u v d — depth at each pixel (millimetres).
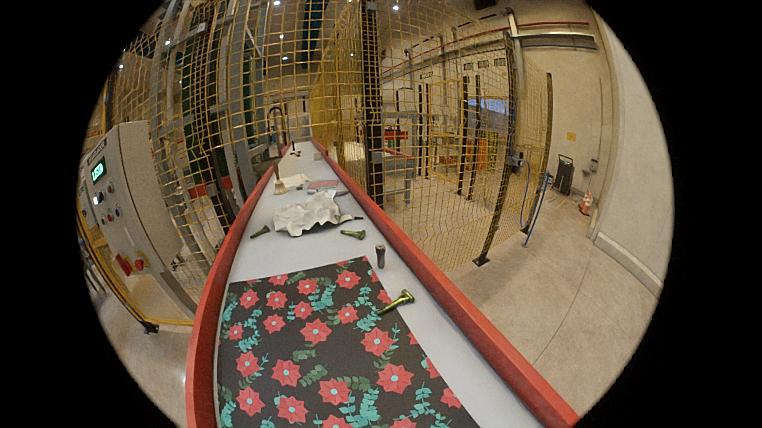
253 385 129
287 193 813
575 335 527
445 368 175
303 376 166
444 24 5044
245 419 69
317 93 2016
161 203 297
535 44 2341
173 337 559
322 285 337
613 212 967
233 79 753
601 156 1967
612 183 943
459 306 236
